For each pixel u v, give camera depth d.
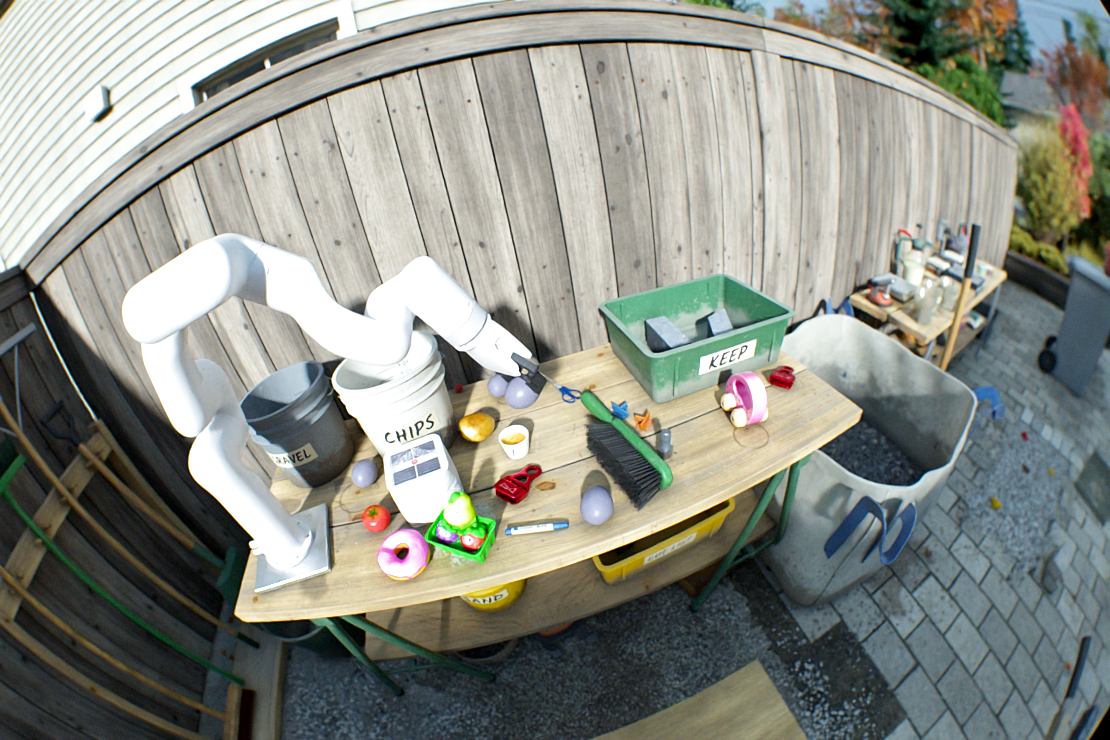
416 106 0.782
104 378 0.835
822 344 1.316
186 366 0.446
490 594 0.885
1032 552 0.436
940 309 1.089
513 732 0.826
